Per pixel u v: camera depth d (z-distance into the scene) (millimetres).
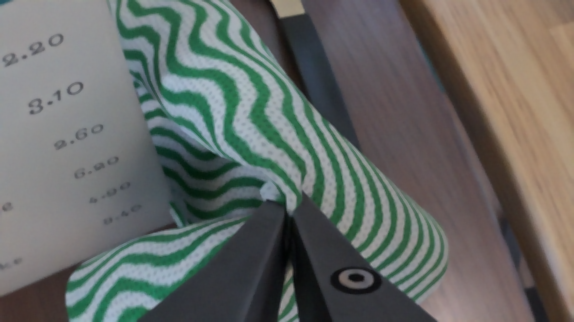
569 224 269
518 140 280
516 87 290
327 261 93
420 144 272
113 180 192
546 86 294
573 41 307
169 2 180
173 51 162
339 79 278
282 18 272
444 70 306
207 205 241
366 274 88
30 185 170
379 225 156
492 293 253
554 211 270
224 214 238
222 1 193
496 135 281
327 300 81
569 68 300
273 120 129
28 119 144
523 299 254
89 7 123
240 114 131
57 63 133
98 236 222
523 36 302
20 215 181
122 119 166
